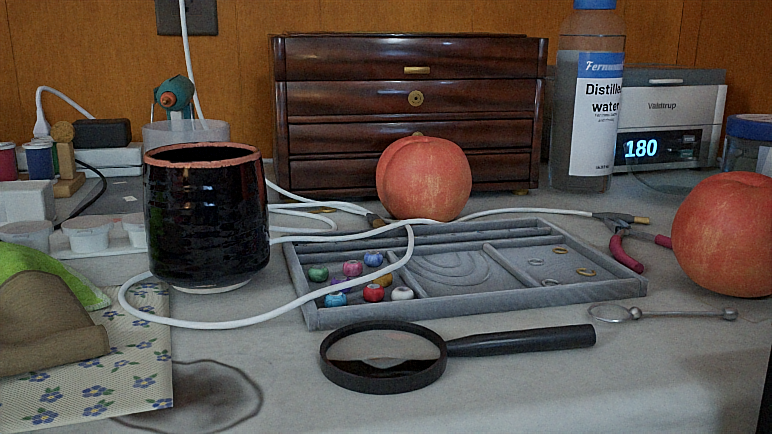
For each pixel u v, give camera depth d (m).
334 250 0.500
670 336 0.381
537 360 0.353
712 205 0.412
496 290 0.432
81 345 0.344
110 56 0.789
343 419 0.300
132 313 0.397
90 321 0.377
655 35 0.945
